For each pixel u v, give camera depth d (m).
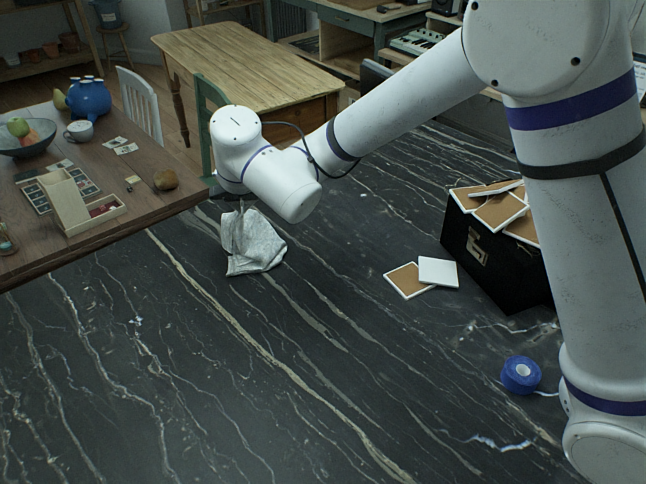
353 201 1.488
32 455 0.887
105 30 4.258
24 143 1.851
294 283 1.219
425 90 0.734
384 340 1.077
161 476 0.855
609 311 0.568
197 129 3.639
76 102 2.027
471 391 0.976
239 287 1.211
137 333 1.103
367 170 1.625
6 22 4.225
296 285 1.213
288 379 1.003
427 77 0.723
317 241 1.344
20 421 0.940
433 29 2.946
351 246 1.325
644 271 0.543
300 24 4.169
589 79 0.457
